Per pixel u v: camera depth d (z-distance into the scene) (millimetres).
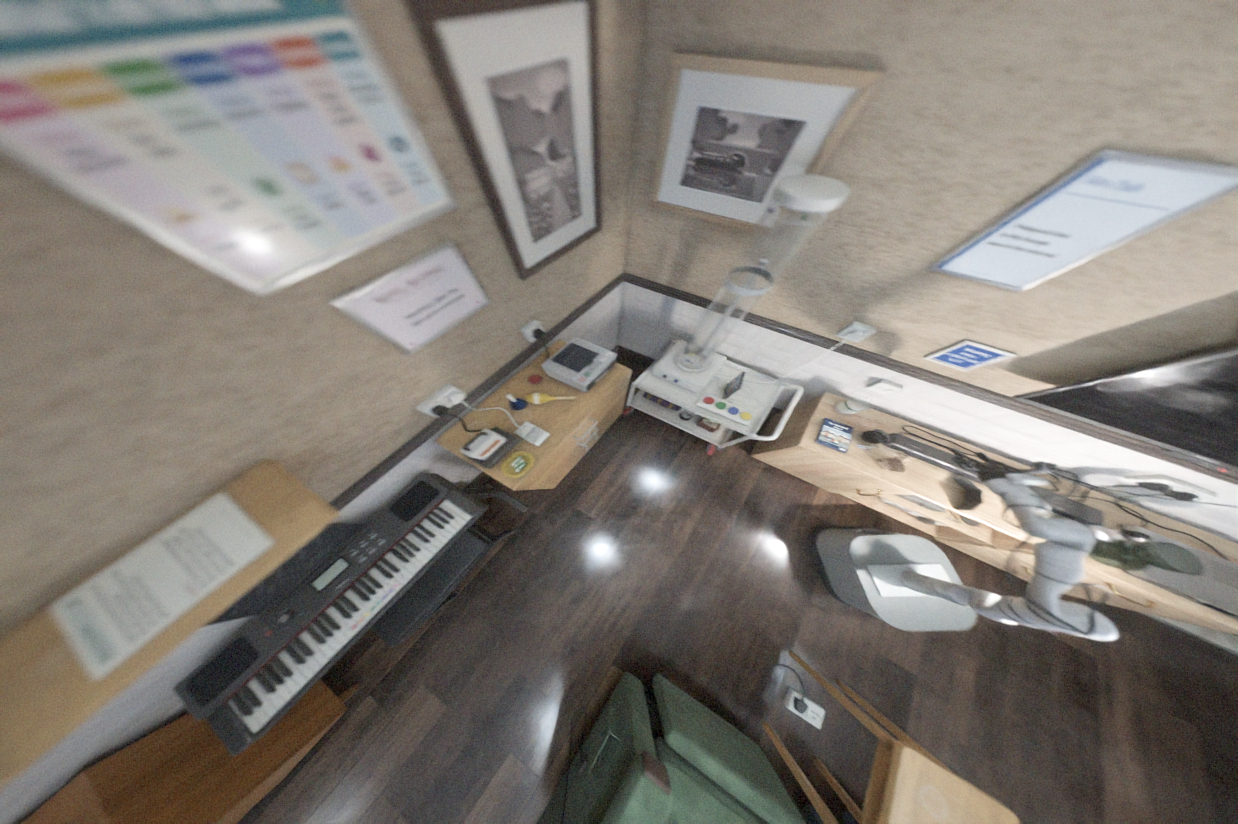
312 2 330
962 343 958
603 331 1801
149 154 313
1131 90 480
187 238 366
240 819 1041
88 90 270
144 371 415
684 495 1758
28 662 454
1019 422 1126
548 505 1736
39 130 265
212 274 407
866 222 808
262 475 610
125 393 414
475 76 490
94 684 439
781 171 794
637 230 1206
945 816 772
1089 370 859
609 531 1656
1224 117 463
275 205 407
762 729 1237
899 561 1324
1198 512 1092
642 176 999
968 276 794
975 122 580
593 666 1350
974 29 499
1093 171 560
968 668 1332
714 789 895
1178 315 676
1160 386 727
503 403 1151
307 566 909
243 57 319
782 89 662
